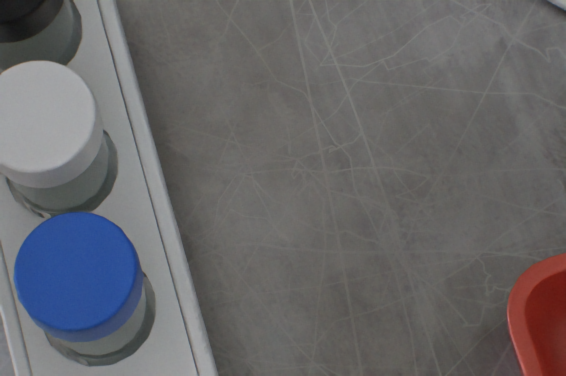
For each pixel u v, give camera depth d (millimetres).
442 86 426
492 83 426
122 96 396
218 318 409
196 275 412
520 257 411
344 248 413
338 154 421
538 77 426
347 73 428
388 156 420
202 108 426
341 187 418
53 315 343
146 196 387
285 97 426
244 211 417
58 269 347
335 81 427
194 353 376
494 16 431
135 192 388
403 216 415
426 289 409
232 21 433
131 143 391
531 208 415
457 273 410
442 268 411
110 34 400
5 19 365
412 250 413
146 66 430
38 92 359
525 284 383
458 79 426
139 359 375
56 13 375
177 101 427
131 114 394
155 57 431
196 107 426
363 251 413
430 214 415
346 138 422
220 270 412
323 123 424
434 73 427
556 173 418
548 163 419
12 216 387
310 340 406
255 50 430
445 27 431
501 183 417
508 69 427
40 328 378
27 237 349
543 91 425
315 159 421
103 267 346
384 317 407
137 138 392
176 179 420
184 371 374
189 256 414
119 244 348
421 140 421
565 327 401
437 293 409
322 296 410
